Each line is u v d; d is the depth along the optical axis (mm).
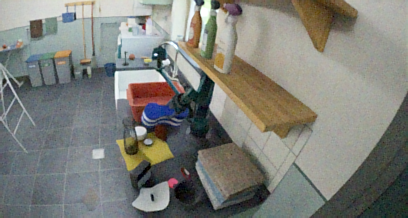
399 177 296
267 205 842
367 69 393
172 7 2014
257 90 653
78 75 3377
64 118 2402
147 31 2167
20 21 2437
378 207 342
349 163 462
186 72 1729
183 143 1119
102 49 3558
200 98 791
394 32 290
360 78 419
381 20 318
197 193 822
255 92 637
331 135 530
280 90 690
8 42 2503
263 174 861
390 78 328
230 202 780
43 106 2523
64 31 3011
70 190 1538
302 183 646
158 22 2735
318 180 575
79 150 1996
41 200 1329
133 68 1967
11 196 1206
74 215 1335
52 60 2876
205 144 1125
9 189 1255
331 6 386
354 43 418
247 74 772
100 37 3403
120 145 1018
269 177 821
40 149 1837
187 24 2062
